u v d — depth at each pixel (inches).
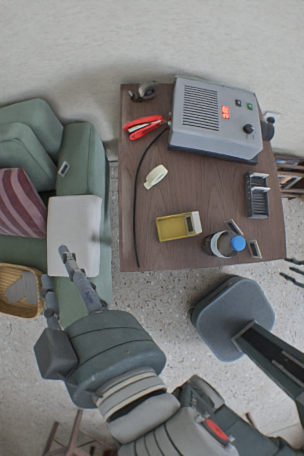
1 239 33.79
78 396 4.58
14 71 17.68
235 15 12.08
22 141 20.68
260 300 39.61
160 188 21.32
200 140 18.28
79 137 29.54
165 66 20.95
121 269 20.23
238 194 21.37
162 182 21.40
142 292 49.58
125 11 12.63
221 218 21.01
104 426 43.18
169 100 22.81
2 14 9.07
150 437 3.54
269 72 19.47
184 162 21.73
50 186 31.59
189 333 48.25
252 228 20.92
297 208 52.93
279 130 33.82
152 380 5.22
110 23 14.00
